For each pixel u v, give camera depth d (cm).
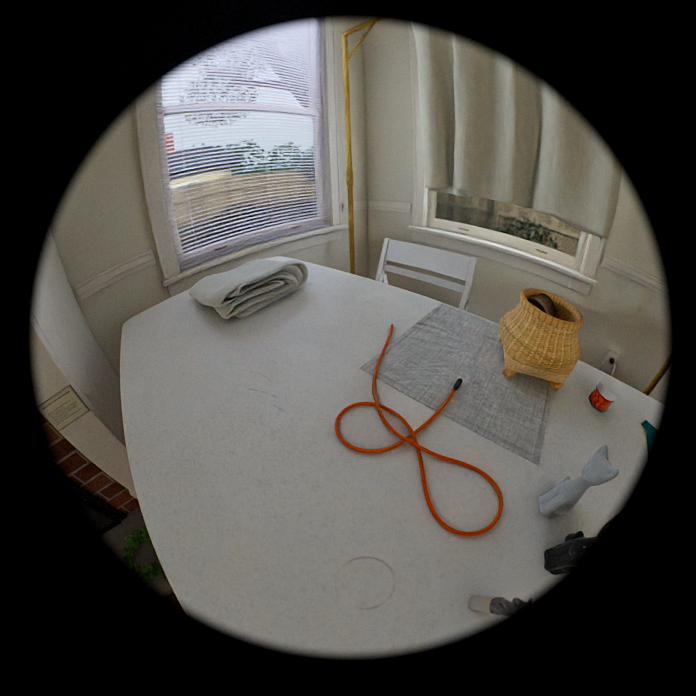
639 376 73.1
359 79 105.6
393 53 83.1
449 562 15.6
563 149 45.7
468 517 19.5
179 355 45.2
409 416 32.5
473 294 146.8
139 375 39.3
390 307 59.1
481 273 136.2
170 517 18.1
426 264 97.1
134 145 49.7
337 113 110.3
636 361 73.5
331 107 105.5
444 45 47.9
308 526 20.1
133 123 43.9
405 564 16.2
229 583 13.4
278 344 47.8
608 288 78.0
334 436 30.4
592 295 87.2
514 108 49.4
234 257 108.6
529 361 31.6
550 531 15.0
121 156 48.0
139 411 31.3
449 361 41.6
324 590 14.1
